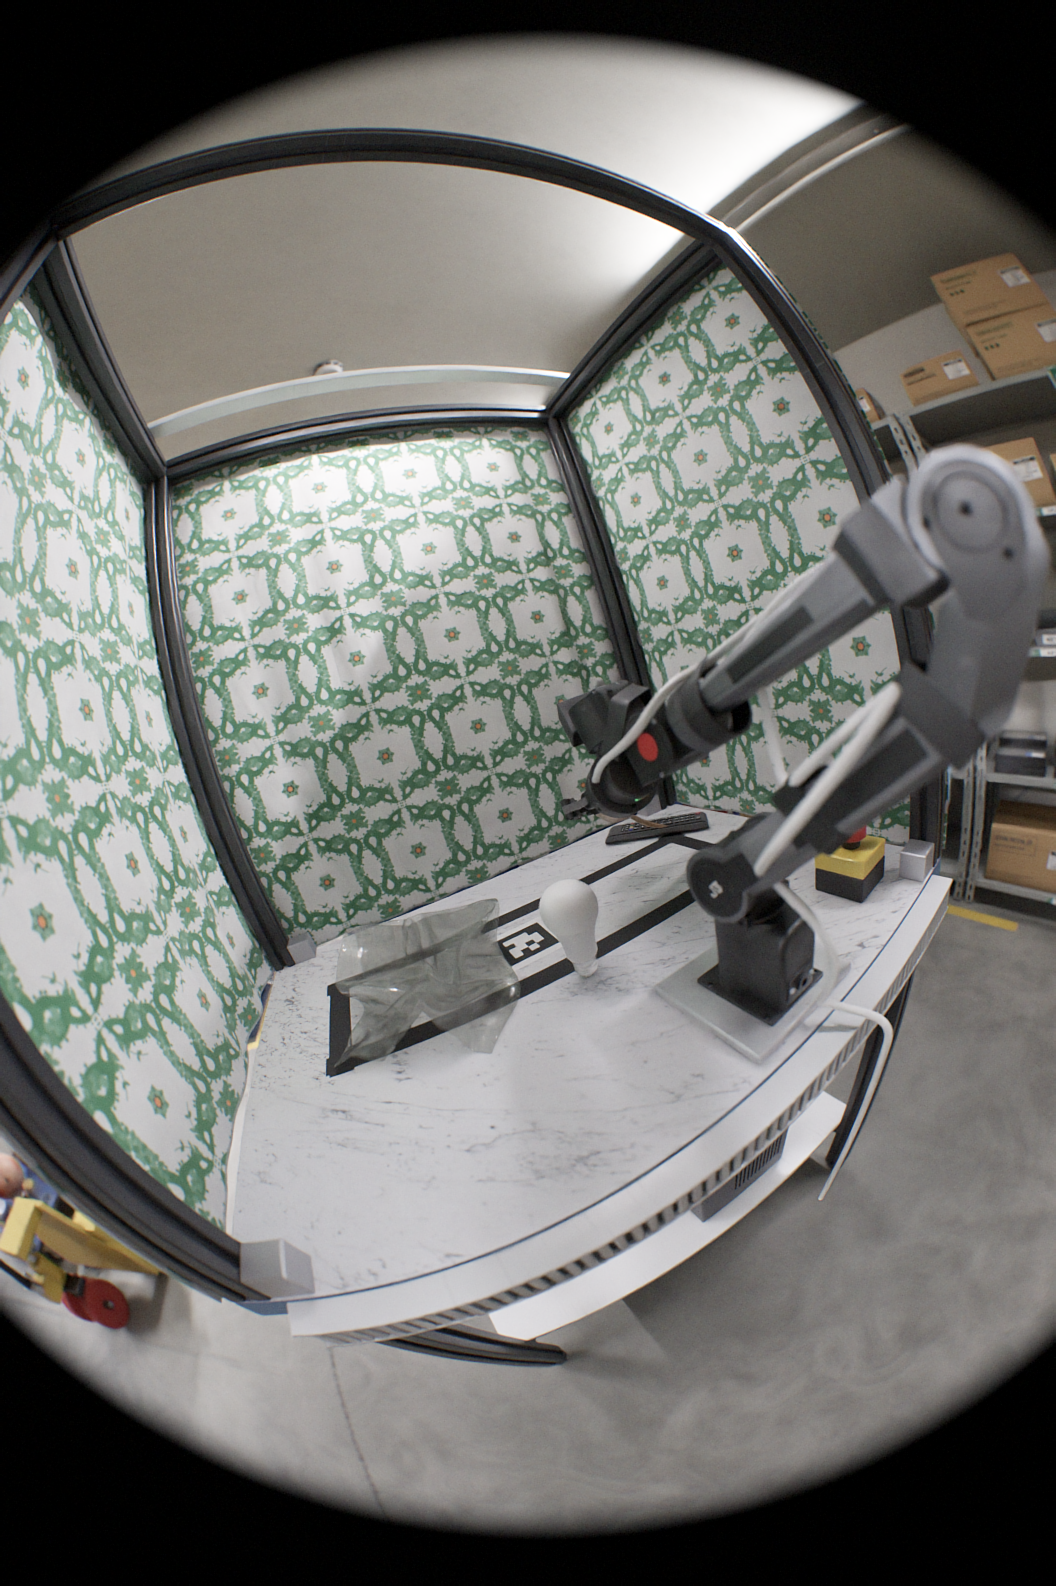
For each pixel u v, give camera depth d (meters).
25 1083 0.060
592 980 0.431
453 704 0.735
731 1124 0.220
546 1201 0.195
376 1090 0.323
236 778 0.583
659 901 0.549
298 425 0.499
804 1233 0.455
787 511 0.443
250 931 0.570
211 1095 0.265
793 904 0.249
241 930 0.544
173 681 0.488
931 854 0.370
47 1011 0.121
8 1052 0.062
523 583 0.767
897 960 0.293
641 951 0.456
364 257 0.470
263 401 0.406
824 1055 0.242
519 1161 0.232
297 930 0.641
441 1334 0.179
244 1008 0.438
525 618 0.776
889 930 0.330
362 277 0.548
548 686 0.809
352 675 0.651
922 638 0.324
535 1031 0.374
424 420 0.599
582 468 0.737
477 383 1.275
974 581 0.095
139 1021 0.221
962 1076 0.592
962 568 0.097
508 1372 0.270
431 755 0.720
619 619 0.801
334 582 0.617
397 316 0.769
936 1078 0.642
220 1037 0.337
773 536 0.486
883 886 0.397
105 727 0.313
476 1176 0.223
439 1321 0.116
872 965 0.304
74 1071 0.119
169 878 0.387
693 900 0.525
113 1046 0.173
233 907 0.545
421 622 0.694
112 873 0.267
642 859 0.689
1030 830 0.880
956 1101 0.541
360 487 0.609
